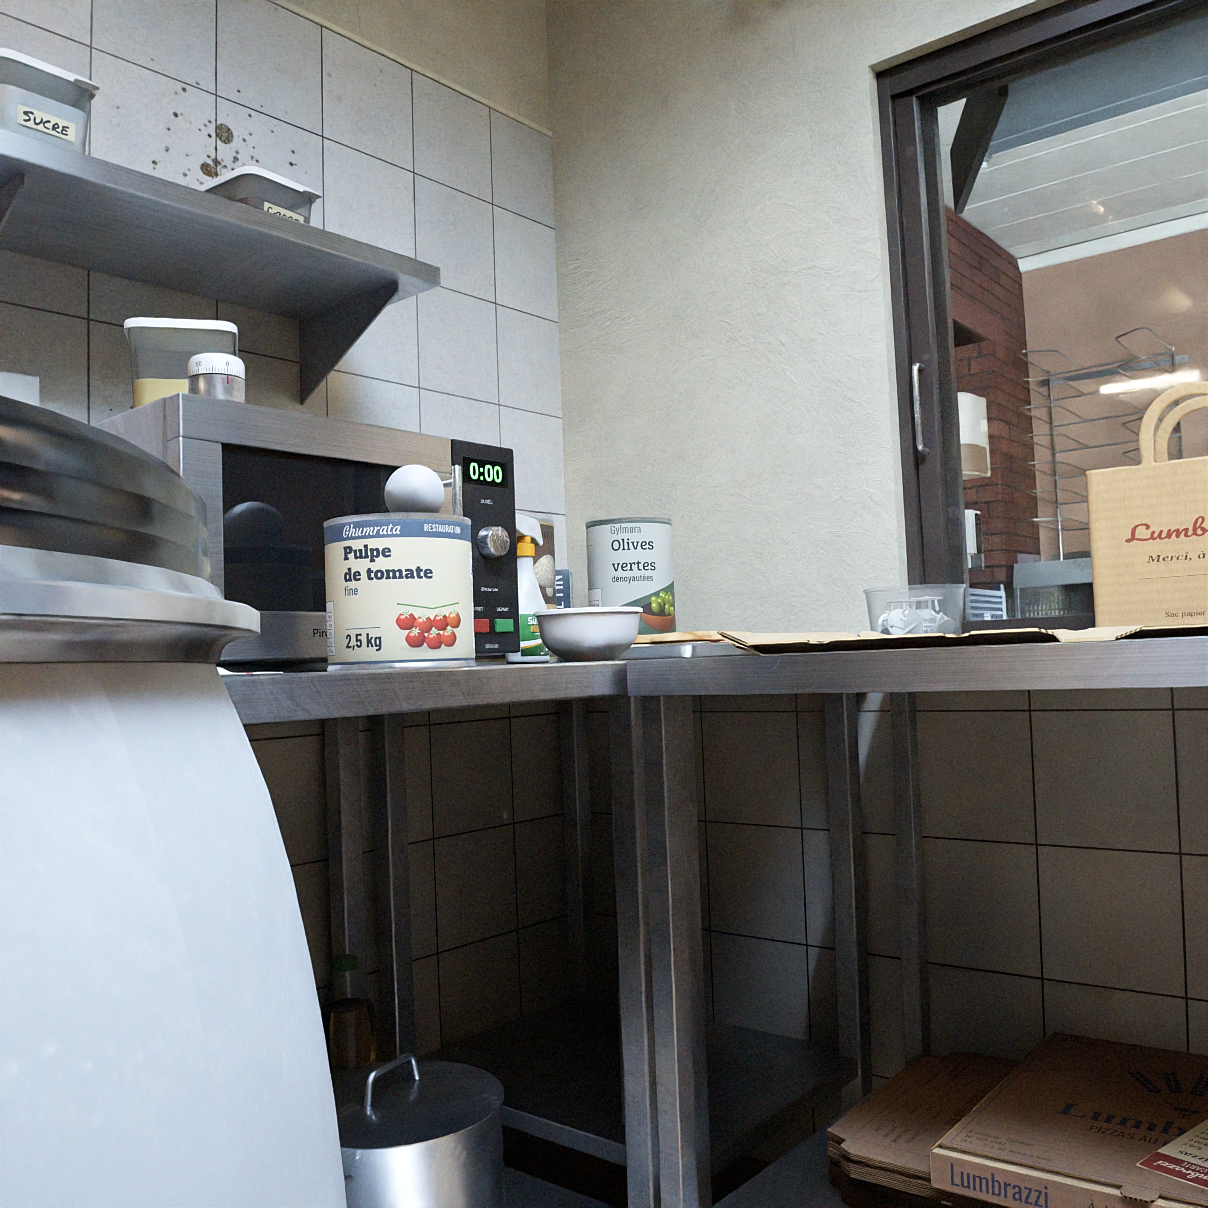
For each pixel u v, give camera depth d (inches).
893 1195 48.50
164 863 9.40
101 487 9.92
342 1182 13.03
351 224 72.90
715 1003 77.76
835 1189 51.67
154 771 9.81
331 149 71.95
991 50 66.79
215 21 65.60
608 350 85.08
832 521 72.43
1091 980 61.21
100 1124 7.89
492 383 82.33
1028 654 36.90
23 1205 7.18
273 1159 10.06
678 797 48.44
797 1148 56.33
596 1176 73.89
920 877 67.14
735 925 76.77
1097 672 35.43
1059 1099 48.95
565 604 78.44
